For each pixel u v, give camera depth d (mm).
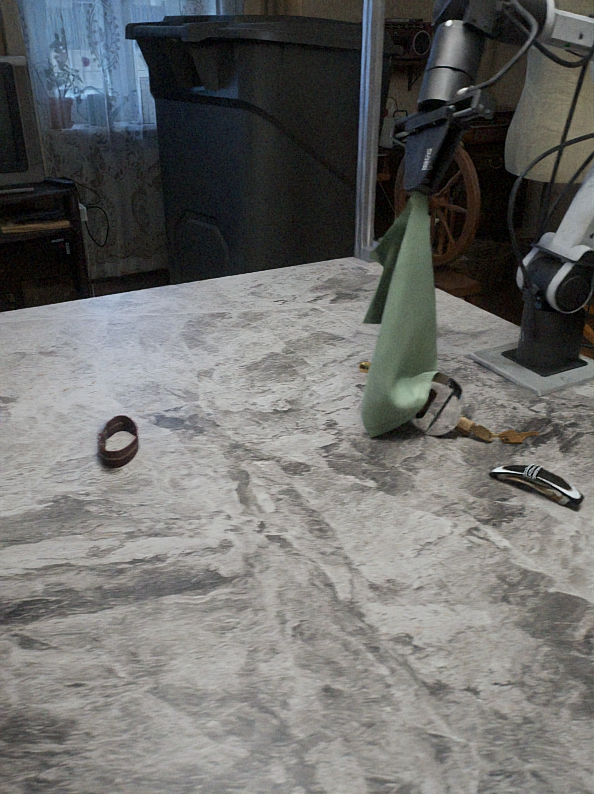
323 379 1039
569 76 1982
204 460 847
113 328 1209
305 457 853
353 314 1270
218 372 1059
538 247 1015
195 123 2228
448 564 686
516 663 580
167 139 2361
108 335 1182
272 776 492
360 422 928
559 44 850
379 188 3717
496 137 3777
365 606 636
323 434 901
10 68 2551
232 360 1096
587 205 970
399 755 507
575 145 2020
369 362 1056
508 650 592
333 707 542
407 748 512
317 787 485
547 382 1014
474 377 1047
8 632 608
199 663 579
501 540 717
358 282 1426
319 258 2420
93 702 545
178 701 547
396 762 502
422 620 621
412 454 860
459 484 804
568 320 1021
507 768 498
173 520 745
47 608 633
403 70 3841
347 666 577
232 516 751
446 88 783
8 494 785
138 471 825
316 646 595
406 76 3864
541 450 869
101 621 619
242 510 760
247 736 520
